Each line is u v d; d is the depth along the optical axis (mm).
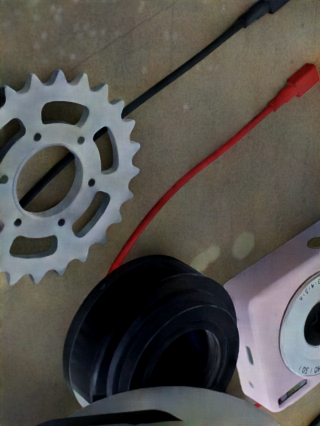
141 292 304
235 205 354
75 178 297
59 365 318
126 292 306
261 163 357
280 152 363
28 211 290
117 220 310
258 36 336
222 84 331
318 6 353
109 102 296
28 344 306
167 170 325
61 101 286
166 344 302
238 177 351
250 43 334
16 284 296
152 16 301
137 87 305
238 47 331
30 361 309
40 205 293
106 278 315
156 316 303
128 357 298
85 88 285
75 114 291
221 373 326
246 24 323
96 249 314
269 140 357
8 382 305
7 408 308
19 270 288
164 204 325
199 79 323
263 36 338
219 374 325
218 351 323
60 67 282
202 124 330
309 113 368
